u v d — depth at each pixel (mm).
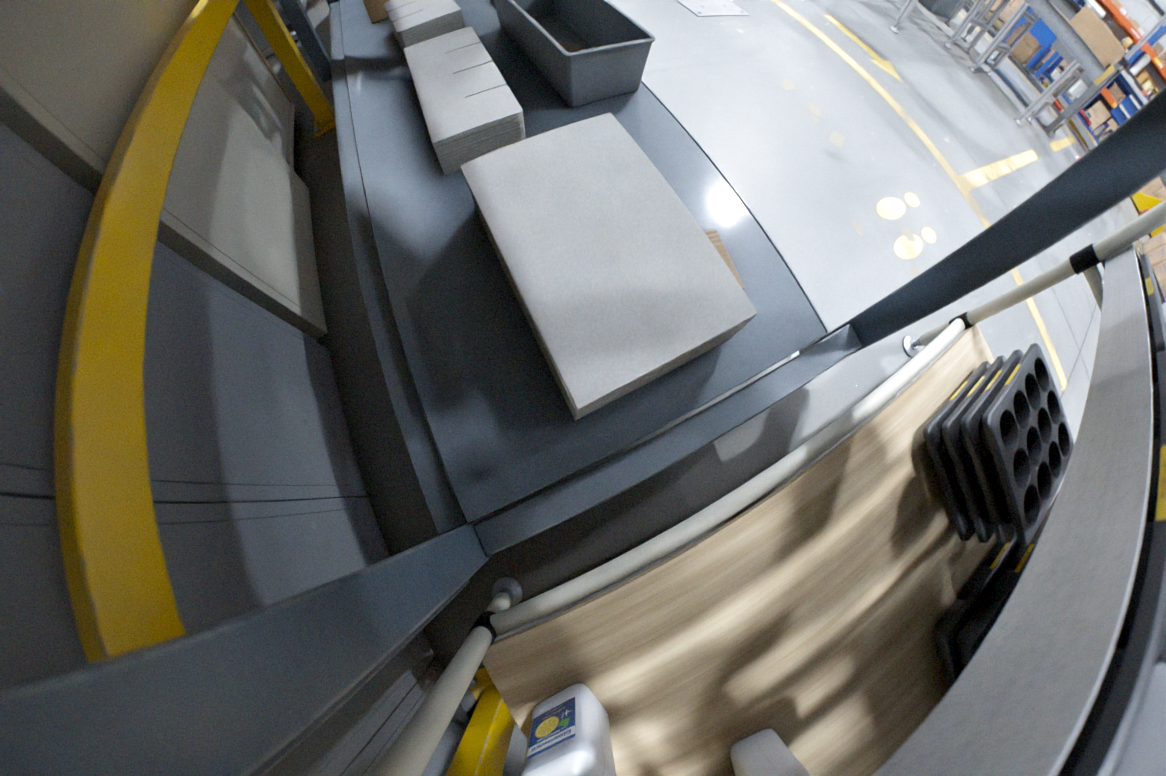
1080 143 1417
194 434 264
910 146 892
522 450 409
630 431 418
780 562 408
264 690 78
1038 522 278
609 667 374
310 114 843
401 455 610
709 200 504
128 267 155
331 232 724
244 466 324
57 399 94
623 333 354
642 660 377
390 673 390
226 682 66
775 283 473
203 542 227
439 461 417
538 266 369
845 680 362
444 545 301
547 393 426
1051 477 294
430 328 442
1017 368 341
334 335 662
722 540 416
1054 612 63
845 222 773
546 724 304
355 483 565
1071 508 89
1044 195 163
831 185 803
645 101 560
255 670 79
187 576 193
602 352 348
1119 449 79
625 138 421
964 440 370
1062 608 60
